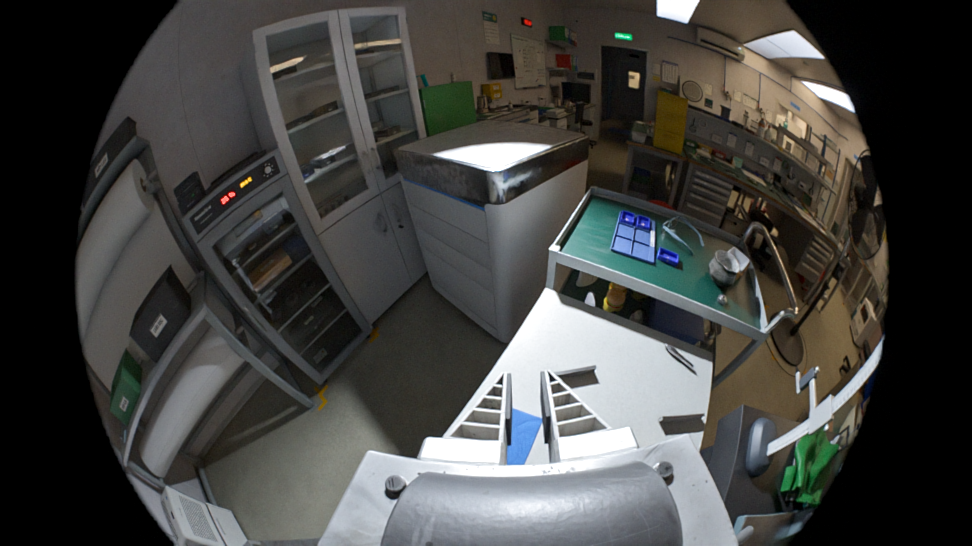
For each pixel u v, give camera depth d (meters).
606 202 0.922
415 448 1.047
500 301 1.187
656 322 0.724
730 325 0.450
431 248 1.445
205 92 0.470
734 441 0.247
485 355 1.414
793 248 1.134
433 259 1.513
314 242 1.027
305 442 1.026
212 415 0.848
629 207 0.887
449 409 1.196
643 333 0.572
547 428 0.096
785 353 0.862
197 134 0.553
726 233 0.692
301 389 1.226
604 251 0.712
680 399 0.424
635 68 5.053
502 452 0.073
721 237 0.708
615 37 2.829
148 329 0.325
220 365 0.698
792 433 0.116
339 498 0.813
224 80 0.537
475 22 1.760
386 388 1.300
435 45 1.588
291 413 1.153
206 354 0.649
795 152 1.956
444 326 1.590
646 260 0.655
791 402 0.609
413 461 0.061
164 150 0.388
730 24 0.902
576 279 1.079
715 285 0.554
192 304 0.599
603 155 3.704
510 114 1.919
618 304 0.867
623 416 0.435
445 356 1.432
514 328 1.366
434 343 1.503
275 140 0.742
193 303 0.603
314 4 0.672
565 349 0.579
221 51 0.401
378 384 1.320
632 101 5.857
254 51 0.426
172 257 0.592
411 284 1.806
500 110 2.057
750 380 0.904
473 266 1.187
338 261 1.239
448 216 1.106
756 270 1.528
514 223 0.933
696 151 1.660
